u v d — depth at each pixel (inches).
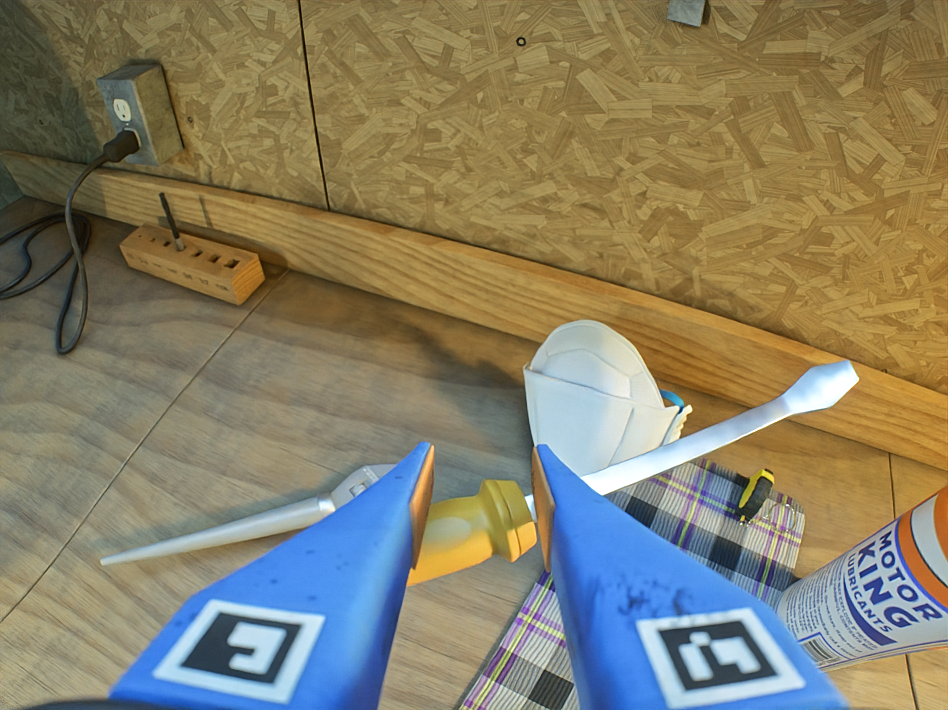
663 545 3.62
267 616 2.59
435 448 18.84
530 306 21.08
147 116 20.06
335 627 2.60
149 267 24.40
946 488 9.15
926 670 12.99
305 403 19.92
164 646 2.20
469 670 13.77
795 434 19.45
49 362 20.64
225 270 22.68
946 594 8.36
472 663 13.92
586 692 2.71
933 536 8.74
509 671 13.65
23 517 15.51
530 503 6.13
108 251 26.32
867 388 17.15
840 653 11.43
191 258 23.28
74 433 18.20
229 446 18.45
